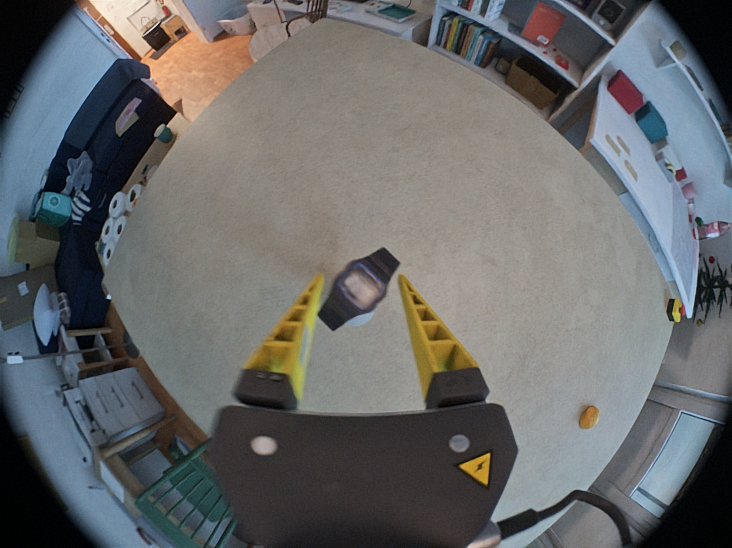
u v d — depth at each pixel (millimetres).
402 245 453
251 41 850
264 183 480
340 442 53
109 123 999
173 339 448
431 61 512
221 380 434
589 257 432
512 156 468
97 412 583
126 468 474
